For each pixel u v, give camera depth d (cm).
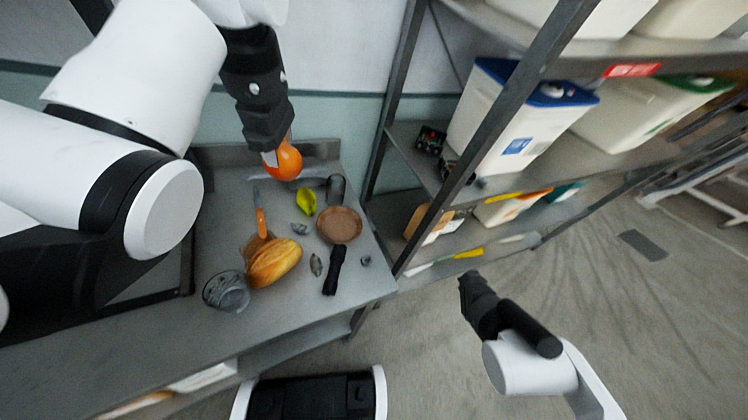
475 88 74.0
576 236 219.9
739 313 200.9
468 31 81.0
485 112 74.6
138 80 19.7
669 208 276.9
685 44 64.9
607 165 105.9
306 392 96.8
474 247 121.1
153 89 20.2
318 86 74.8
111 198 15.0
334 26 65.2
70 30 52.3
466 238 123.5
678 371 160.7
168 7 21.7
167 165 16.9
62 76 18.8
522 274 180.5
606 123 110.9
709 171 237.0
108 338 50.2
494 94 70.9
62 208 14.6
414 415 115.5
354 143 97.2
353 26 66.8
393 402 116.5
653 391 149.5
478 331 45.1
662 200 285.0
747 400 159.9
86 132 16.6
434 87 91.9
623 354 159.0
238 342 53.0
